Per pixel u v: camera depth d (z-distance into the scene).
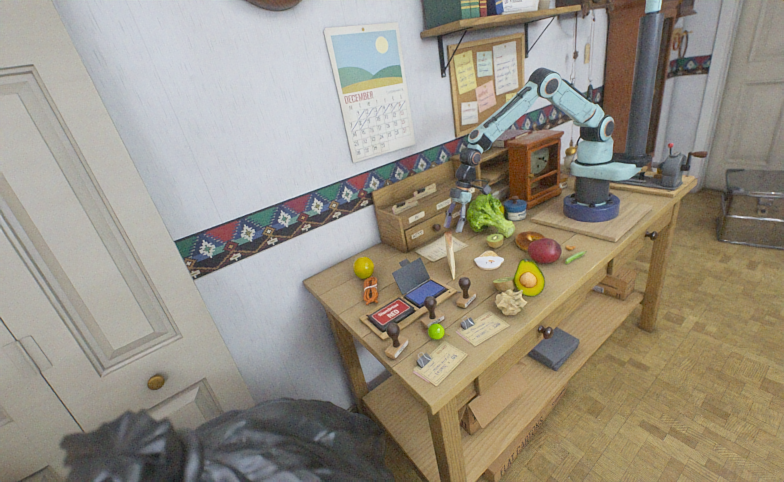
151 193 0.846
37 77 0.625
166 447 0.348
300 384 1.261
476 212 1.160
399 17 1.117
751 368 1.363
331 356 1.313
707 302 1.709
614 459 1.165
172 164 0.856
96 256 0.698
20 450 0.668
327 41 0.997
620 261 1.093
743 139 2.483
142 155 0.816
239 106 0.911
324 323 1.254
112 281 0.718
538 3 1.386
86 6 0.700
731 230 2.065
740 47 2.316
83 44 0.711
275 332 1.146
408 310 0.879
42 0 0.612
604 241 1.033
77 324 0.704
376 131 1.166
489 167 1.496
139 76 0.776
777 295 1.668
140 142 0.808
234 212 0.972
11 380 0.649
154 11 0.763
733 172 2.181
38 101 0.635
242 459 0.446
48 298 0.666
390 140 1.206
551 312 0.890
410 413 1.251
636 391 1.365
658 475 1.101
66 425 0.703
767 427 1.166
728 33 2.264
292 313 1.165
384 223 1.222
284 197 1.046
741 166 2.545
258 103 0.936
